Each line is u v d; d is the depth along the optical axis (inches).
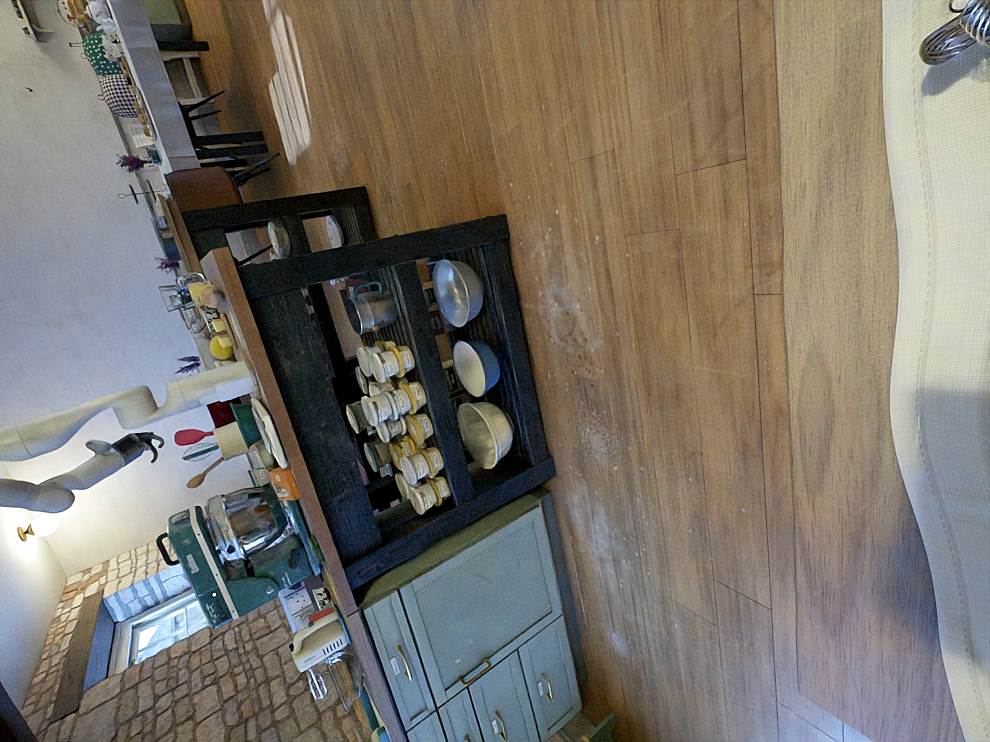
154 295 215.10
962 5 7.33
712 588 61.23
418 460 69.64
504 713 83.20
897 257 9.01
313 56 108.15
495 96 64.07
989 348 8.36
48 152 190.71
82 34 189.50
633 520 69.68
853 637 12.26
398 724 70.31
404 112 84.23
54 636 174.01
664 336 54.40
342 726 118.38
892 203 8.81
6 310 190.04
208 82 207.53
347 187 117.27
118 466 58.91
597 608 86.12
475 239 68.20
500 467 98.02
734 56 39.38
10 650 150.63
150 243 211.93
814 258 10.15
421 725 73.68
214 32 171.79
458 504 72.66
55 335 198.86
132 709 136.07
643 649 78.50
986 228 7.90
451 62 69.22
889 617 11.34
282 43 121.08
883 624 11.51
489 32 61.10
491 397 83.95
